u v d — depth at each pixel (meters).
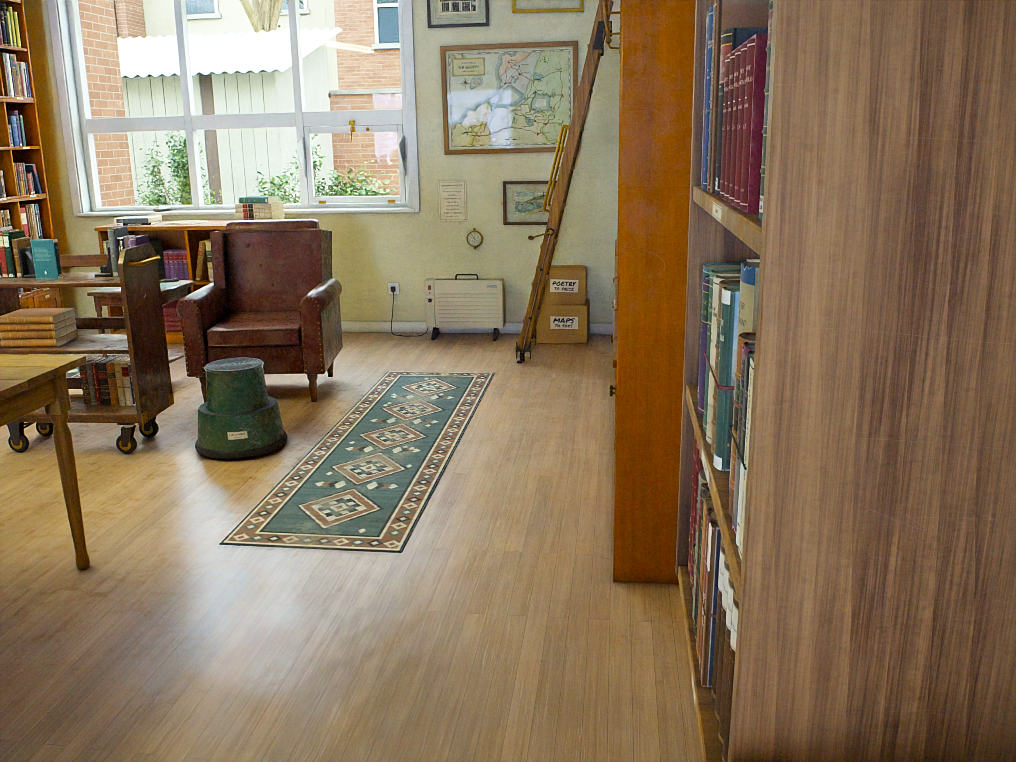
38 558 3.183
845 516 0.687
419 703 2.337
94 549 3.253
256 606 2.841
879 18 0.591
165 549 3.249
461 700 2.348
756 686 0.736
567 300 6.356
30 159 6.512
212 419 4.127
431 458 4.135
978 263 0.626
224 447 4.137
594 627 2.692
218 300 5.219
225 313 5.355
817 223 0.632
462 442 4.361
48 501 3.701
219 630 2.701
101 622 2.749
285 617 2.773
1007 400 0.649
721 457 1.007
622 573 2.952
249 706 2.330
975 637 0.701
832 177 0.622
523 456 4.156
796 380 0.664
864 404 0.662
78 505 3.041
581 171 6.410
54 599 2.891
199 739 2.198
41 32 6.609
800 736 0.744
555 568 3.068
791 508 0.691
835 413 0.667
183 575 3.051
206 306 4.997
